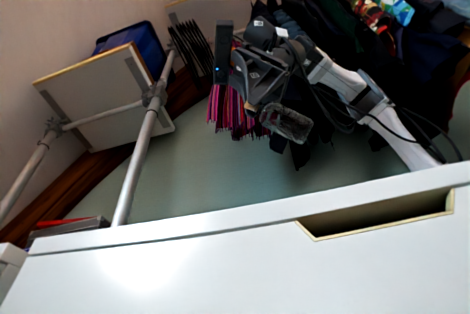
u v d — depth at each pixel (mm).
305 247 301
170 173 1273
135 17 1560
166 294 306
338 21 850
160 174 1288
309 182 1022
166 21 1743
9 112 1187
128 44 1075
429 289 233
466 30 698
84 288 339
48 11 1193
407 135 580
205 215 370
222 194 1101
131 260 352
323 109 485
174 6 1426
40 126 1317
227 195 1090
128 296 316
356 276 262
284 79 411
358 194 326
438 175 308
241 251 320
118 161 1423
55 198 1327
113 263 356
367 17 804
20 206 1334
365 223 351
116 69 1141
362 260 271
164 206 1142
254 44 497
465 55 627
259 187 1073
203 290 298
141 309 300
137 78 1173
